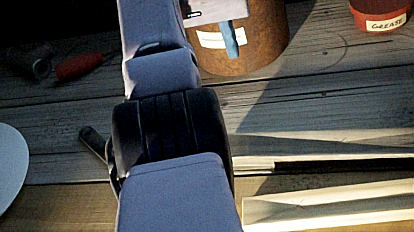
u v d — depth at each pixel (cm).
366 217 71.2
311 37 96.6
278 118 87.8
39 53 115.7
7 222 93.1
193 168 37.7
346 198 72.9
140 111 47.1
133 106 46.8
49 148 101.1
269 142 82.7
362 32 93.3
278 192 79.4
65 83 111.4
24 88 114.9
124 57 54.5
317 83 89.6
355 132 78.8
